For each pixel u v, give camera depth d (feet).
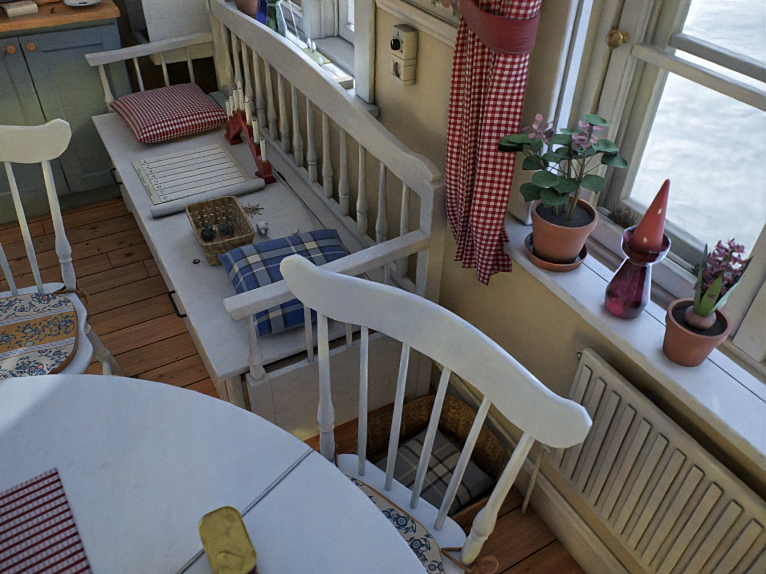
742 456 3.647
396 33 5.297
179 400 3.603
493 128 4.099
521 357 5.358
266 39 7.051
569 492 5.339
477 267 4.577
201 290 5.805
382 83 6.032
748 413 3.335
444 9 4.836
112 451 3.327
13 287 5.731
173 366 7.114
